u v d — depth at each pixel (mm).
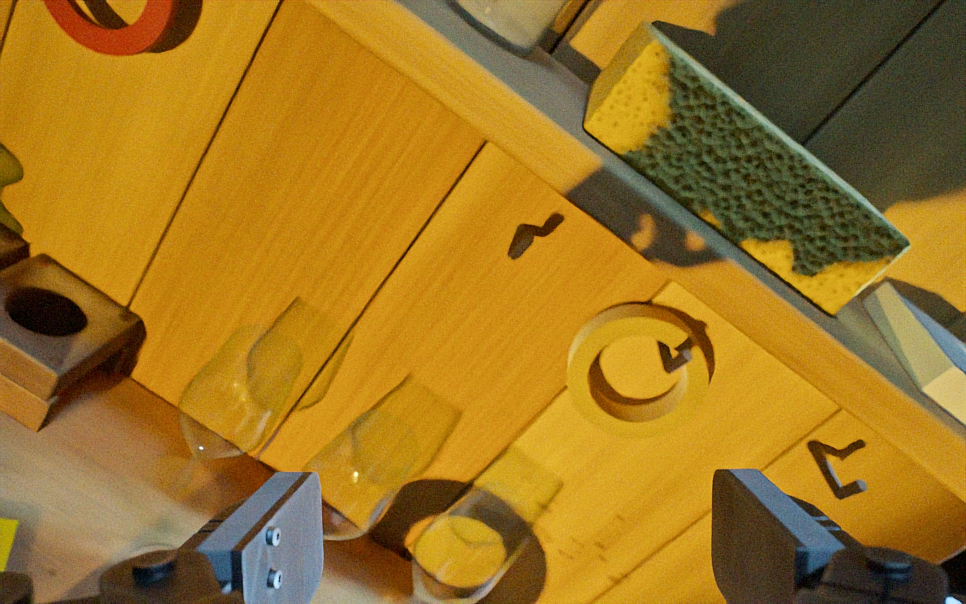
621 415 446
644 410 451
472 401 498
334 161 438
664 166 289
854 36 358
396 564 564
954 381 304
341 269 471
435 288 464
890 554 83
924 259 400
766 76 374
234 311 501
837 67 366
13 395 455
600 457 499
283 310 493
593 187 275
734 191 290
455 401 500
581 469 506
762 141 279
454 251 450
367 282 472
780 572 95
